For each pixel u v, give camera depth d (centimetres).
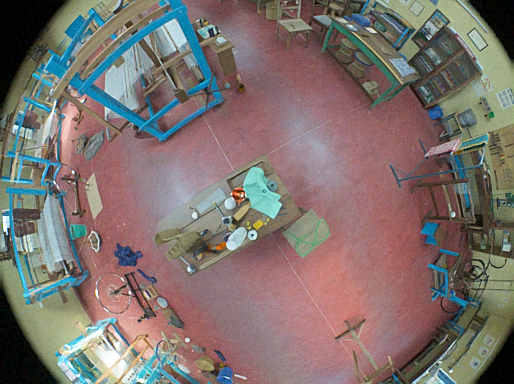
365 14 151.4
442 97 138.8
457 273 127.8
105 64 50.3
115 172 190.9
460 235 187.5
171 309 178.0
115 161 191.6
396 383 134.8
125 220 188.4
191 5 207.9
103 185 190.2
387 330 181.6
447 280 136.3
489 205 104.7
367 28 121.6
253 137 192.4
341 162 191.6
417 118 195.3
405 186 190.8
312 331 183.1
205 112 193.7
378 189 190.5
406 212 189.4
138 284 184.8
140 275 185.4
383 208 189.6
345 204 189.7
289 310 184.7
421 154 192.8
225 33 200.4
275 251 187.7
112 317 180.3
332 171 191.1
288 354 181.2
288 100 194.4
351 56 198.9
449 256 186.0
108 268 185.0
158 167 191.1
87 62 199.9
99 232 187.3
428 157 190.5
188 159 191.4
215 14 204.0
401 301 183.9
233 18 202.7
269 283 186.2
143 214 188.8
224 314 184.2
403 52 169.0
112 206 189.0
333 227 188.7
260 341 182.4
